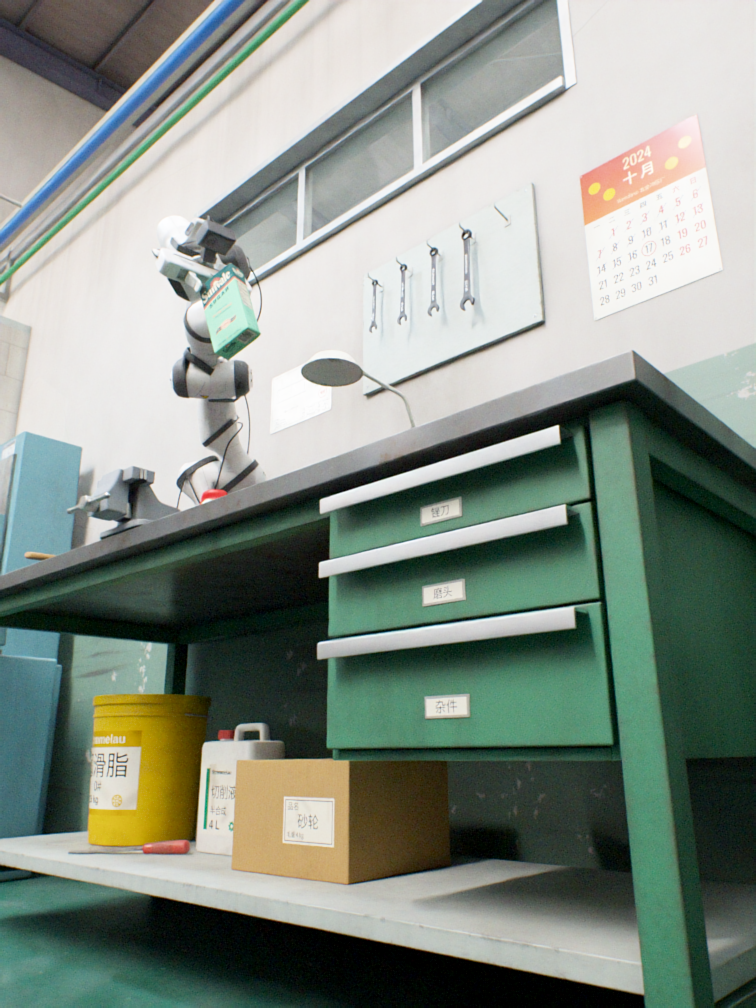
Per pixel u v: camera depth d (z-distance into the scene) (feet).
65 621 7.520
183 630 8.327
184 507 9.451
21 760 9.007
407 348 7.318
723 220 5.477
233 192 10.407
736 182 5.474
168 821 6.260
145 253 11.812
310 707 7.199
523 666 3.017
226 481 7.383
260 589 6.426
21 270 15.565
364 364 7.689
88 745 9.728
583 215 6.319
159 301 11.136
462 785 5.897
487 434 3.313
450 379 6.923
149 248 11.756
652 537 2.880
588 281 6.146
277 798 4.717
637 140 6.128
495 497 3.291
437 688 3.274
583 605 2.903
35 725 9.206
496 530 3.111
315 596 6.738
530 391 3.146
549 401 3.072
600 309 6.003
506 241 6.767
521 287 6.535
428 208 7.638
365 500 3.667
